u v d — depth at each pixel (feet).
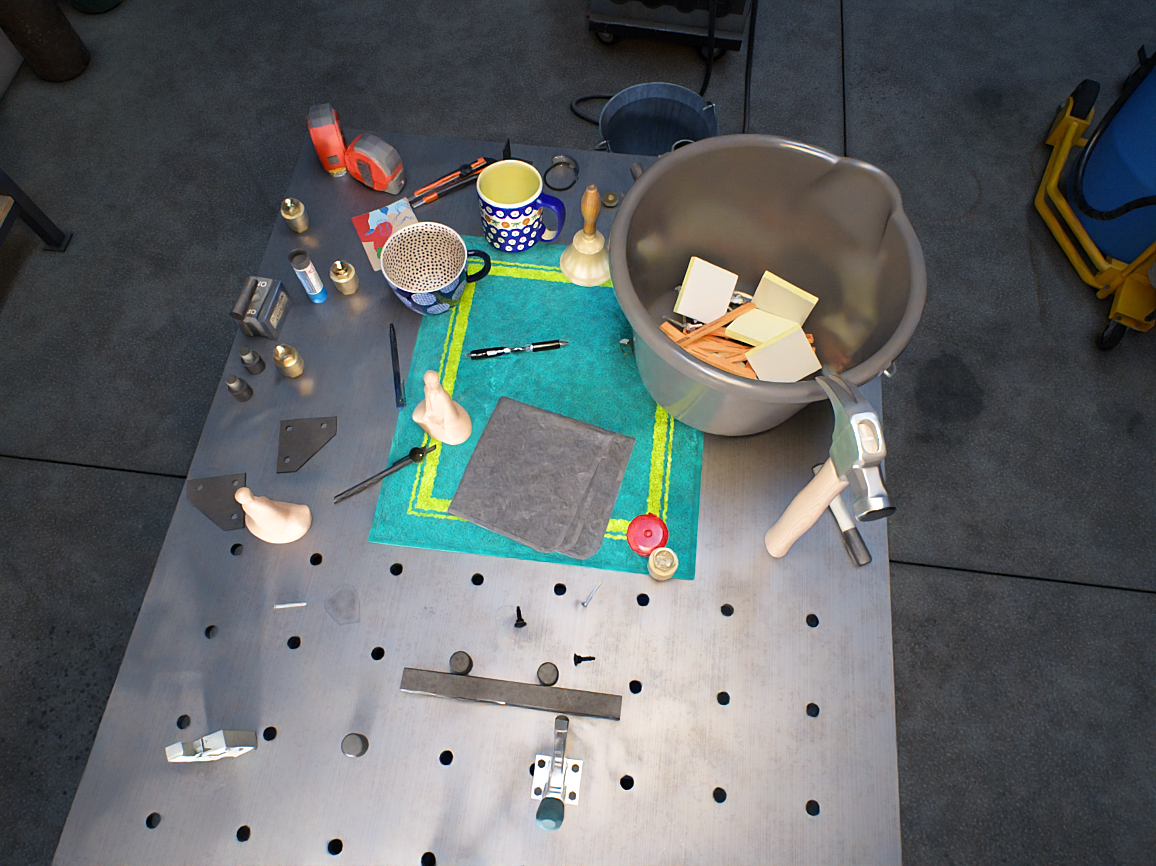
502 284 3.641
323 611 3.037
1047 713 5.520
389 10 8.521
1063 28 8.355
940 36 8.314
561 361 3.471
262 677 2.936
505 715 2.877
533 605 3.042
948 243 7.201
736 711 2.878
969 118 7.833
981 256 7.139
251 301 3.354
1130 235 6.445
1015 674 5.630
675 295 3.552
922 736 5.462
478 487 3.200
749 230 3.309
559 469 3.231
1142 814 5.254
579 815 2.739
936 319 6.864
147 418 6.505
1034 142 7.699
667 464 3.266
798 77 8.077
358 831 2.722
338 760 2.816
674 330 3.425
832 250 3.156
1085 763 5.385
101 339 6.822
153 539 6.075
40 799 5.324
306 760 2.817
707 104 6.878
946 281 7.028
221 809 2.753
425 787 2.778
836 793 2.764
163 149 7.716
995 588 5.886
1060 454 6.332
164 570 3.106
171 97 8.004
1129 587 5.884
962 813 5.262
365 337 3.545
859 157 7.630
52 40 7.704
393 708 2.888
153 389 6.616
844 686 2.913
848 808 2.744
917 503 6.166
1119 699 5.556
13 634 5.778
